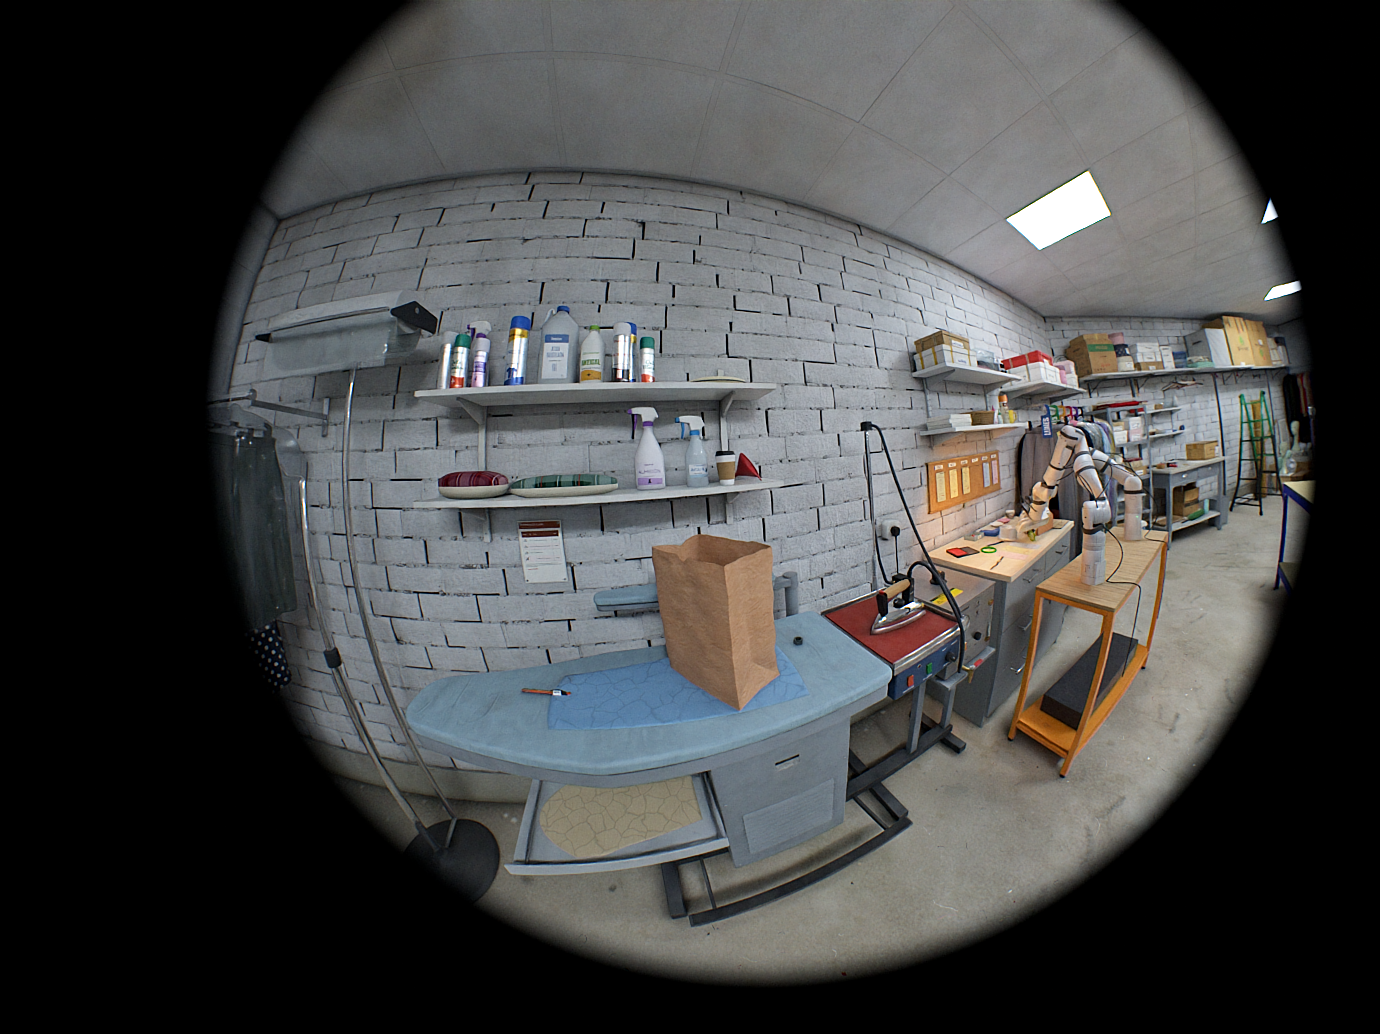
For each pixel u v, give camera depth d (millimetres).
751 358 1198
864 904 300
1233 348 1408
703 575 570
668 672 644
